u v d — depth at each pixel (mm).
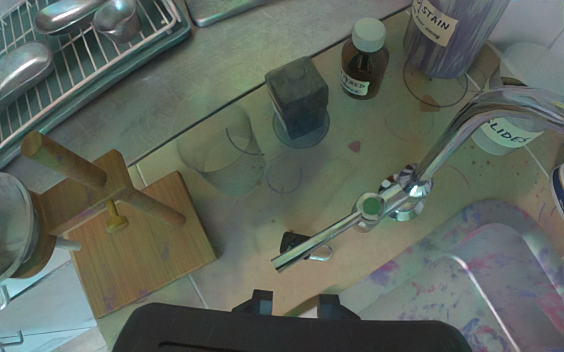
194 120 446
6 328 685
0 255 226
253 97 423
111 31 419
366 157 385
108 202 225
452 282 483
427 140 382
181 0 514
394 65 414
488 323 457
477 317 462
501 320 453
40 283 591
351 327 197
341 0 478
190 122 446
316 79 420
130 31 441
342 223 272
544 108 123
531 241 333
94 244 378
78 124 469
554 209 340
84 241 380
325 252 361
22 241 435
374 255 354
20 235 430
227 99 449
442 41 338
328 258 350
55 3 473
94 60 499
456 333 184
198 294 363
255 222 378
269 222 377
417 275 493
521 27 349
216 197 392
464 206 356
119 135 454
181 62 476
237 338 182
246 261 367
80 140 461
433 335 187
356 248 358
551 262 323
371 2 471
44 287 616
